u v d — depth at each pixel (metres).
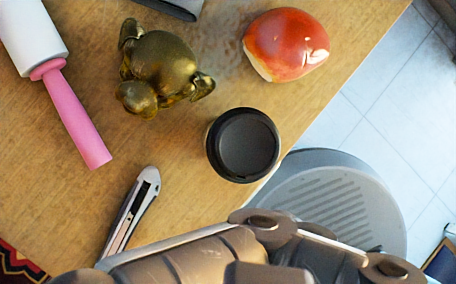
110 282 0.089
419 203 1.497
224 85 0.440
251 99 0.447
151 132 0.428
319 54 0.408
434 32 1.453
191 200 0.443
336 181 1.084
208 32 0.431
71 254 0.421
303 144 1.380
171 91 0.366
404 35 1.427
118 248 0.422
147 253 0.102
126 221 0.422
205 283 0.101
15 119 0.399
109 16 0.410
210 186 0.445
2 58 0.392
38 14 0.357
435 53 1.460
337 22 0.460
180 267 0.100
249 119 0.340
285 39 0.391
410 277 0.109
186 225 0.444
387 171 1.456
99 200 0.423
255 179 0.341
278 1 0.444
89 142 0.381
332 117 1.394
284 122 0.456
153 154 0.430
